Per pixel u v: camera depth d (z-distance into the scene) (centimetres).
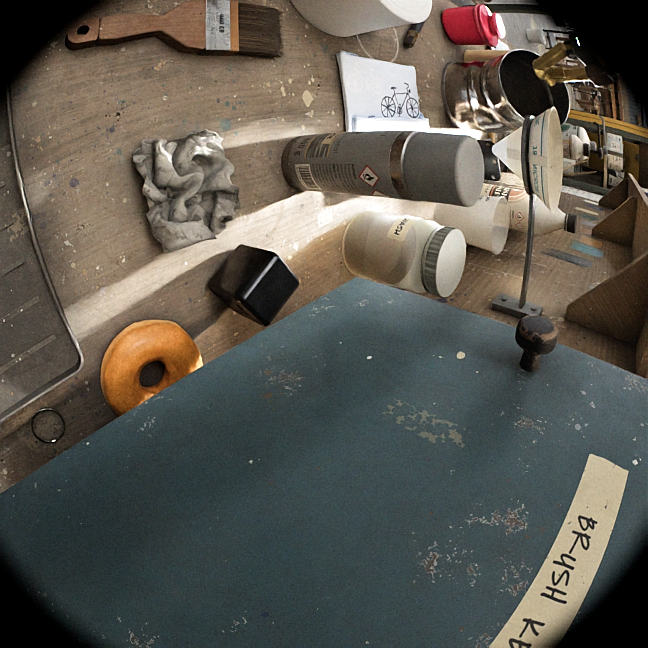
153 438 18.8
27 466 23.9
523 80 46.9
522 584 9.2
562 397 17.0
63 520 13.5
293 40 29.8
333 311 28.5
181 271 31.7
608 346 39.3
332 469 16.1
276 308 32.8
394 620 9.4
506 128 48.5
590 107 815.7
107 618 9.1
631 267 34.2
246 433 18.7
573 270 60.1
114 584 10.8
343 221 44.8
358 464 16.2
